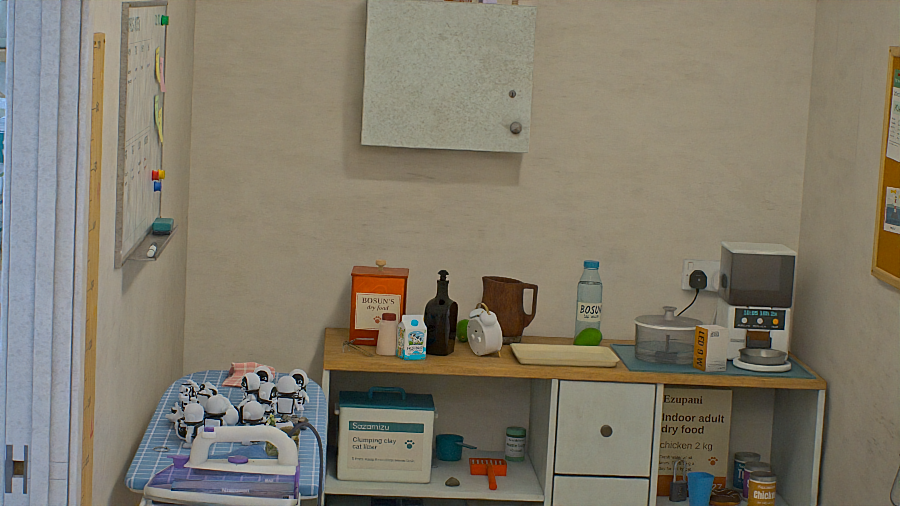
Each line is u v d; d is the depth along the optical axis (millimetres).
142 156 4014
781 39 5511
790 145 5553
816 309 5355
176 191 5042
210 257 5503
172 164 4882
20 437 3120
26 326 3097
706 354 5144
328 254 5521
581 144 5519
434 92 5266
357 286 5263
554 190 5533
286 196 5492
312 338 5551
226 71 5436
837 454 5069
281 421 4045
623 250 5567
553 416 5108
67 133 3060
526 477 5325
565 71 5489
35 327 3087
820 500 5221
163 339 4846
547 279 5566
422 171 5504
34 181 3067
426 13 5237
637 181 5543
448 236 5533
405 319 5122
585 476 5146
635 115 5517
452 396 5596
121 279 3812
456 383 5592
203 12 5411
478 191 5521
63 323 3099
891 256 4618
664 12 5482
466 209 5526
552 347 5318
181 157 5156
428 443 5181
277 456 3901
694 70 5509
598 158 5527
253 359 5549
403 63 5251
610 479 5140
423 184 5509
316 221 5506
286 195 5492
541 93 5494
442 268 5545
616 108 5511
